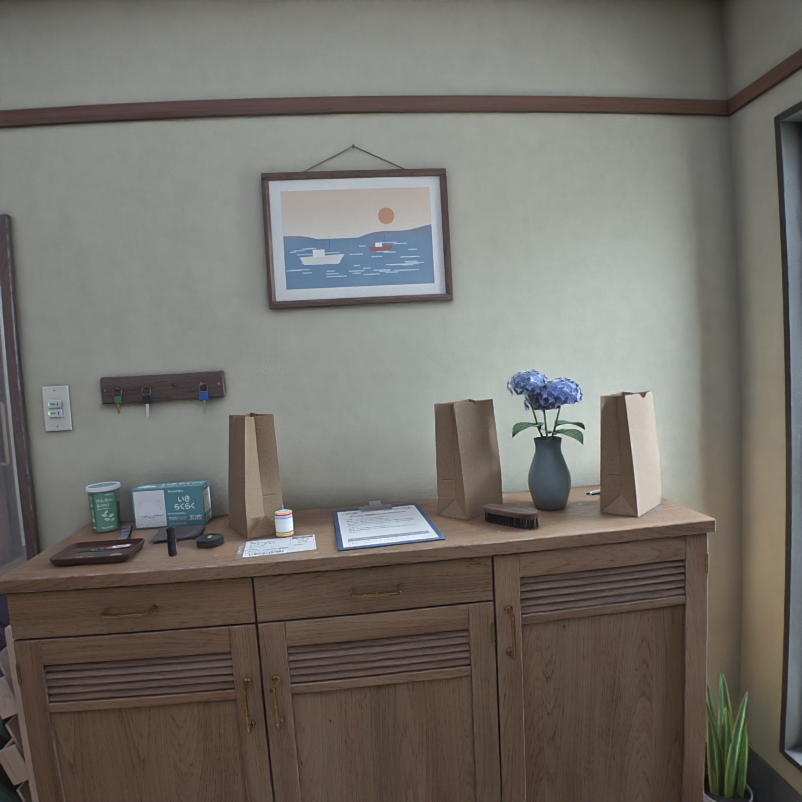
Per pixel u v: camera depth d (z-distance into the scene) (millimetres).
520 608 1133
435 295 1453
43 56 1335
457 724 1132
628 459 1212
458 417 1269
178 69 1371
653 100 1488
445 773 1135
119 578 1032
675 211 1521
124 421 1404
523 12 1450
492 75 1451
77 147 1356
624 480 1228
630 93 1491
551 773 1160
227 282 1412
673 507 1258
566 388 1239
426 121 1440
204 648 1065
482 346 1486
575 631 1147
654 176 1510
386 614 1097
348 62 1412
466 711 1132
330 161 1421
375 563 1079
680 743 1187
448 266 1449
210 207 1397
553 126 1475
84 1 1337
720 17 1506
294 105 1394
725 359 1559
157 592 1050
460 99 1435
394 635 1101
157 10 1357
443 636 1115
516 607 1123
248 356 1427
